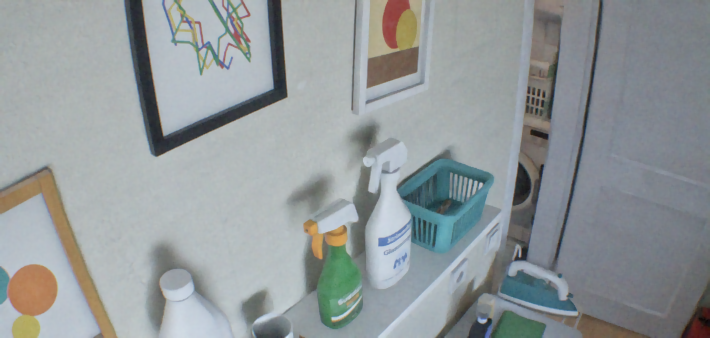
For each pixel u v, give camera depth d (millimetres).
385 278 884
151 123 517
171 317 529
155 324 619
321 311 803
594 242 2442
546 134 2842
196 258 653
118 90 491
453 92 1106
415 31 896
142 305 594
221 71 587
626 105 2067
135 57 479
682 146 1968
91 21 439
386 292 892
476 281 1646
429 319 1408
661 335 2380
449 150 1174
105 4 445
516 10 1268
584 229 2450
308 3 681
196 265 656
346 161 865
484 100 1255
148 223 573
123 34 475
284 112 711
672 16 1773
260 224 739
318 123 778
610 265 2432
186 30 527
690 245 2106
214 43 565
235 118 616
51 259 460
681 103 1898
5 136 394
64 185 466
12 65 381
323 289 775
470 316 1546
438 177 1118
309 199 815
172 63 527
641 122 2052
